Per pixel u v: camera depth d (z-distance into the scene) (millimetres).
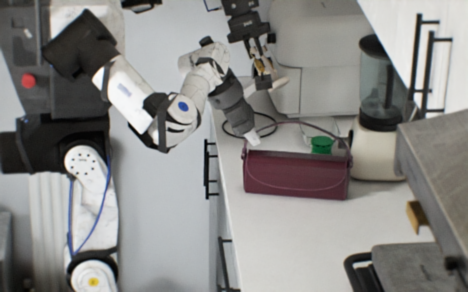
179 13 3486
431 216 1402
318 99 3281
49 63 2518
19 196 3715
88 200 2910
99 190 2892
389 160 2940
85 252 2987
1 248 3465
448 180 1400
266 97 3451
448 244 1329
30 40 2668
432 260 2405
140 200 3766
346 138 2995
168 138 2543
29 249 3808
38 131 2813
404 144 1533
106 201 2920
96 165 2859
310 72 3238
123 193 3748
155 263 3882
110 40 2557
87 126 2831
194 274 3918
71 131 2829
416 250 2440
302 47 3197
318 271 2576
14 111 3578
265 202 2860
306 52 3206
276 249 2657
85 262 2986
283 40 3206
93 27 2519
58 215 3642
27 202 3728
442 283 2326
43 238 3679
